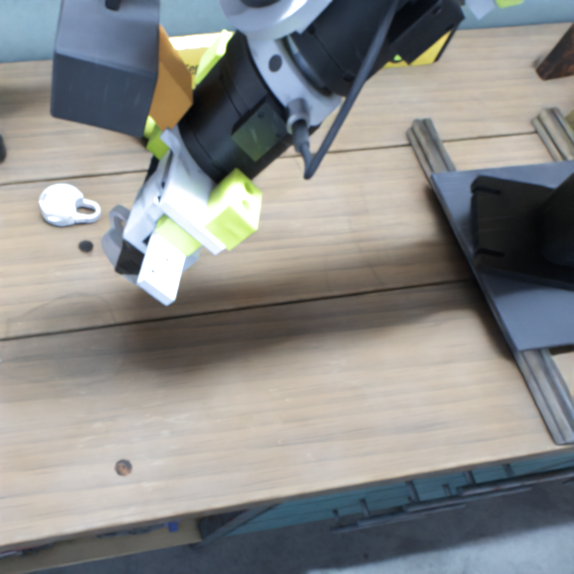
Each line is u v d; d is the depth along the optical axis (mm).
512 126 612
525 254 494
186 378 469
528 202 519
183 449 443
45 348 473
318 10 174
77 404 454
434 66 646
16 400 453
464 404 472
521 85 640
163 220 252
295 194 557
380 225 547
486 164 587
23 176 548
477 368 487
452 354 491
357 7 191
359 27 196
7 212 530
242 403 462
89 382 463
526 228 507
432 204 561
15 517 415
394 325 501
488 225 506
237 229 244
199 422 453
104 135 575
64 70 210
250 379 471
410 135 591
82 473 431
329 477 440
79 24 211
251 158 253
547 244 489
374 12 191
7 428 443
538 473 599
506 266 488
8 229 522
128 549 1099
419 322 503
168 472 435
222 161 256
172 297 248
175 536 1114
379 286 517
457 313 509
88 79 213
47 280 501
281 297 507
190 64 579
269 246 529
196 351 480
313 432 455
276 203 551
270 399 465
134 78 212
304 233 538
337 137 592
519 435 463
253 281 512
